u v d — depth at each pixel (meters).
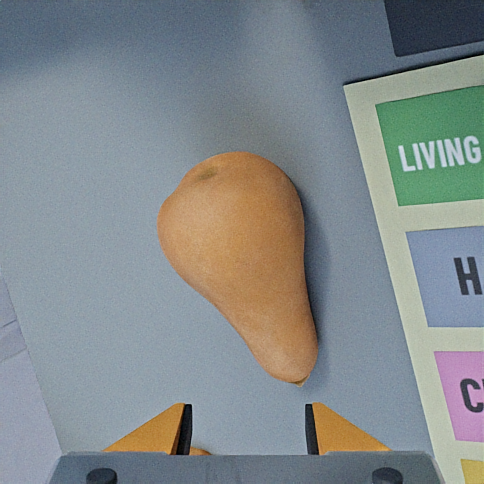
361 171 0.378
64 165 0.505
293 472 0.171
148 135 0.453
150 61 0.434
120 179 0.478
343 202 0.390
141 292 0.501
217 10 0.396
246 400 0.476
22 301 0.583
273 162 0.407
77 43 0.462
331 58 0.368
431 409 0.396
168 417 0.233
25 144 0.521
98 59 0.456
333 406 0.437
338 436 0.216
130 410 0.548
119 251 0.500
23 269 0.569
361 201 0.383
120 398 0.551
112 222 0.495
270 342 0.398
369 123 0.364
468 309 0.365
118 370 0.541
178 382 0.508
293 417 0.458
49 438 0.869
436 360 0.384
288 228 0.366
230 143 0.419
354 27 0.356
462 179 0.346
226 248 0.357
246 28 0.390
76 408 0.587
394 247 0.378
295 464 0.174
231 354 0.471
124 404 0.550
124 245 0.496
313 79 0.377
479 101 0.330
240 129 0.412
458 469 0.398
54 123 0.497
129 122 0.458
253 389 0.470
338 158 0.383
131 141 0.462
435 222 0.361
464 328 0.370
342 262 0.402
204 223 0.358
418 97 0.345
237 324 0.396
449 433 0.394
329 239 0.402
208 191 0.362
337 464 0.174
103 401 0.564
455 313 0.369
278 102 0.393
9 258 0.575
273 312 0.385
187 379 0.502
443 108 0.340
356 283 0.401
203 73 0.415
